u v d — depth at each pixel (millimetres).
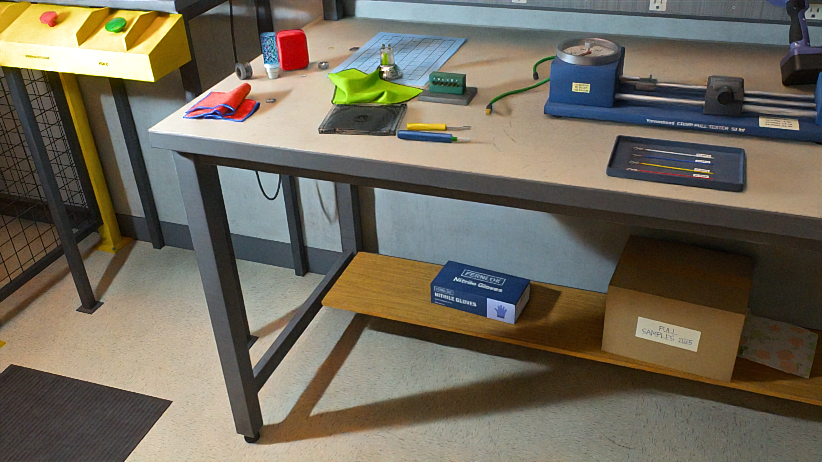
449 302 2076
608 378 2053
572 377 2063
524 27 1864
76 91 2441
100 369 2179
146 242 2742
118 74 1690
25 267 2642
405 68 1655
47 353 2250
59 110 2427
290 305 2390
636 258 1889
